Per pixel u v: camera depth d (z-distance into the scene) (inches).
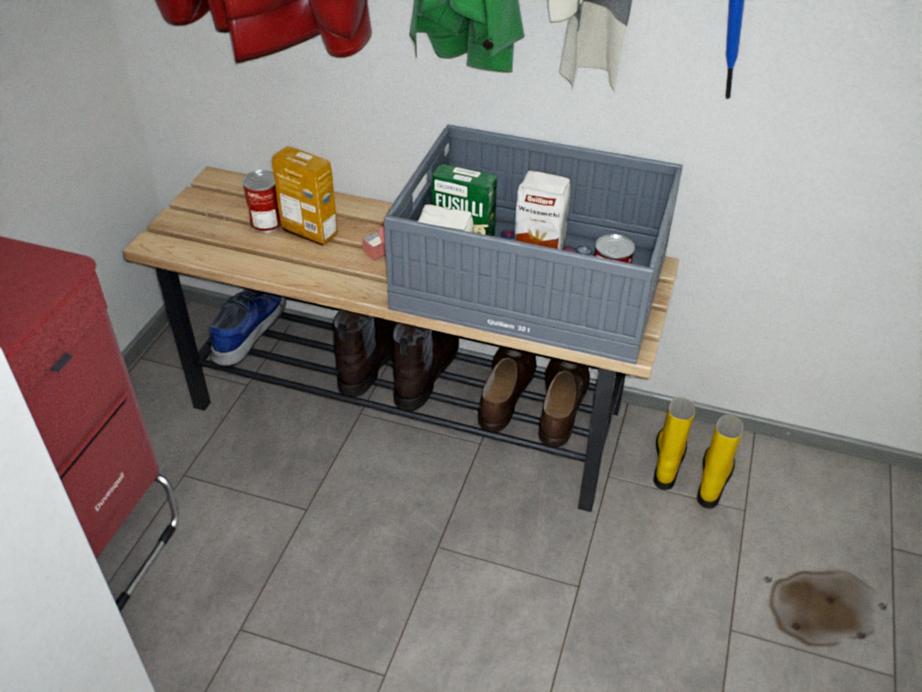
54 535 40.21
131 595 72.26
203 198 80.67
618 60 63.73
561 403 78.57
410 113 75.03
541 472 81.58
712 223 72.81
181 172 87.32
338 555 75.08
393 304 69.27
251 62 76.72
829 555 75.43
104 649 46.30
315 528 77.02
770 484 80.78
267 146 81.98
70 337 59.03
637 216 73.29
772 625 70.72
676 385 85.02
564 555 75.23
